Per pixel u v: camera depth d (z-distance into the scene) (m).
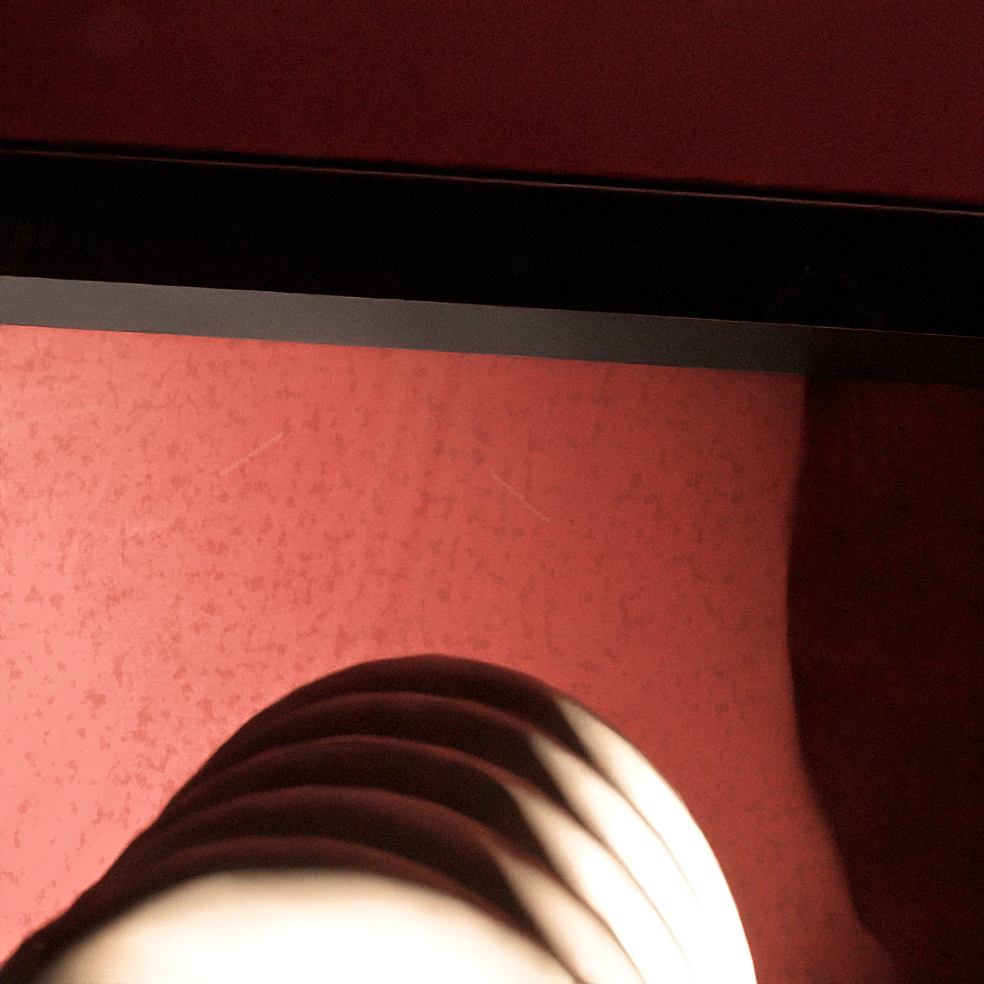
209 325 0.364
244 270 1.136
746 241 0.694
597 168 0.673
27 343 0.364
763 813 0.355
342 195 0.682
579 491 0.362
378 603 0.359
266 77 0.676
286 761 0.075
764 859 0.354
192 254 1.137
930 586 0.360
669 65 0.678
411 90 0.676
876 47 0.680
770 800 0.355
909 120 0.677
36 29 0.678
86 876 0.352
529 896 0.069
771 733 0.357
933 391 0.365
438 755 0.075
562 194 0.674
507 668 0.086
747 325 0.365
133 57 0.677
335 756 0.075
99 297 0.365
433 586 0.359
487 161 0.673
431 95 0.676
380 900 0.063
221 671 0.357
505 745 0.080
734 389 0.364
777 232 0.687
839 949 0.352
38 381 0.363
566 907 0.069
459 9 0.680
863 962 0.352
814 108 0.677
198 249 1.137
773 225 0.683
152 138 0.673
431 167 0.674
